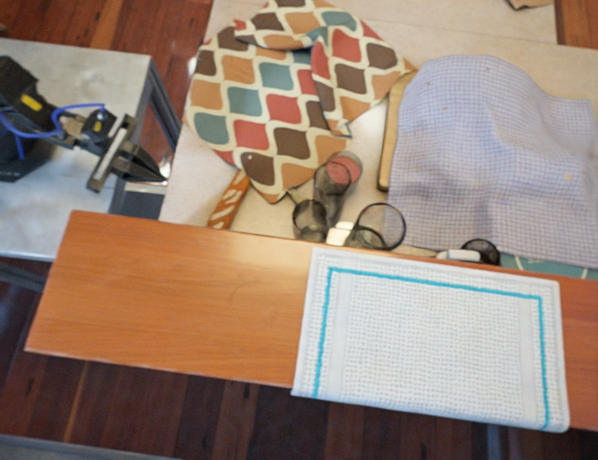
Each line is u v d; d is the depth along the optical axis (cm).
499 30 100.5
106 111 63.6
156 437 151.1
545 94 88.1
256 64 94.8
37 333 54.3
